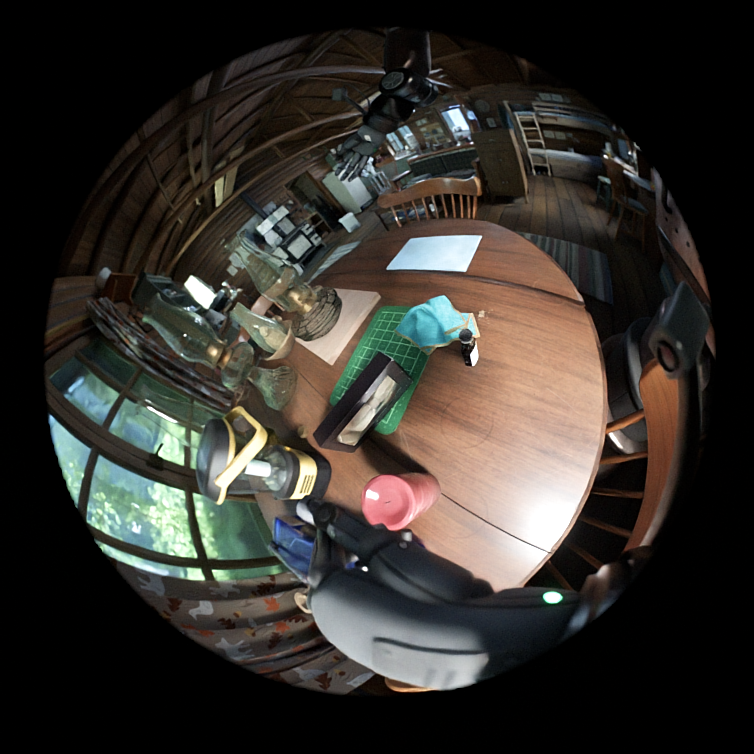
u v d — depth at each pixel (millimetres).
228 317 1427
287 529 300
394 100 94
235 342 812
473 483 211
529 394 226
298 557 171
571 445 158
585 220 869
